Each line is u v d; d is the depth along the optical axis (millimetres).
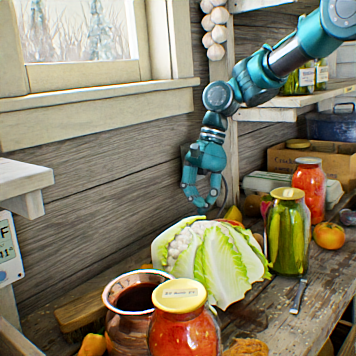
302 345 555
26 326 653
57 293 767
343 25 550
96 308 611
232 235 662
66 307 620
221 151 816
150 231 963
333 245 802
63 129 715
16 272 573
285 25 1406
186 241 643
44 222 725
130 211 899
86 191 792
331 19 565
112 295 547
